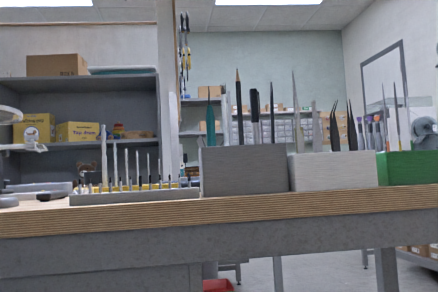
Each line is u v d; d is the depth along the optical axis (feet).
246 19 16.726
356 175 1.891
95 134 8.312
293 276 12.152
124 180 9.085
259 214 1.750
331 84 18.389
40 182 8.880
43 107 9.039
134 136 8.071
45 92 8.992
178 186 1.819
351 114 2.002
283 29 18.169
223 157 1.872
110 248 1.739
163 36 7.028
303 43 18.426
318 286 10.981
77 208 1.668
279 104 17.400
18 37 9.161
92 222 1.670
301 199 1.777
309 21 17.354
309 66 18.353
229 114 16.252
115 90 9.191
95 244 1.733
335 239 1.852
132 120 9.231
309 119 17.533
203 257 1.779
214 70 17.842
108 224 1.676
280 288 7.168
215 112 17.669
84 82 8.283
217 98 16.268
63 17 15.473
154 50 9.481
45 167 8.922
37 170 8.897
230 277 12.451
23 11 14.739
